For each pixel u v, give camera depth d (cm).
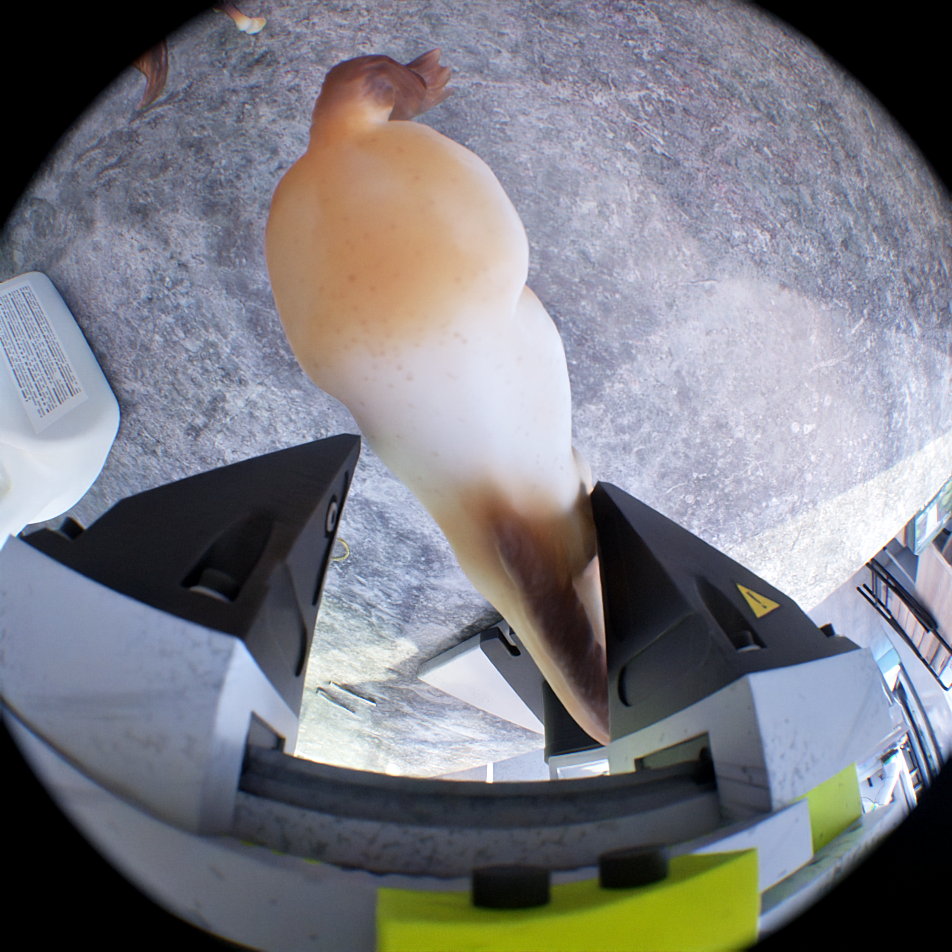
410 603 27.7
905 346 15.7
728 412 19.6
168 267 15.9
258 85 10.9
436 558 25.3
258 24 7.9
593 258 16.2
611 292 16.9
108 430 18.0
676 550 7.4
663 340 17.9
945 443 18.8
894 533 23.9
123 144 10.7
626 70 10.9
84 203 12.2
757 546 24.4
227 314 17.6
